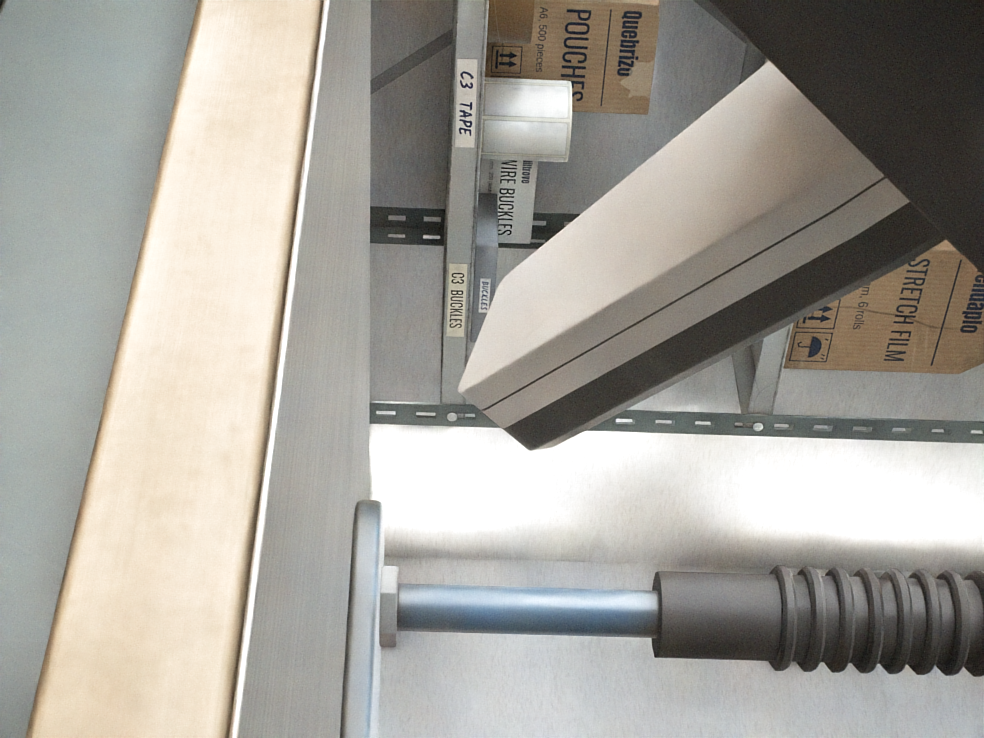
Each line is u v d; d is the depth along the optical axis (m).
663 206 0.169
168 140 0.274
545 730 2.685
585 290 0.171
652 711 2.722
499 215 2.202
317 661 0.332
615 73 2.056
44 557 0.253
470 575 2.912
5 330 0.290
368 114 0.497
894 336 2.104
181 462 0.220
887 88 0.124
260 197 0.262
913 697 2.767
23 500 0.261
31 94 0.342
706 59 2.269
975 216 0.129
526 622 0.502
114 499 0.215
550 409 0.177
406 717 2.690
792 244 0.150
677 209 0.166
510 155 1.912
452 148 1.849
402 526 2.882
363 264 0.497
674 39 2.248
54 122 0.335
